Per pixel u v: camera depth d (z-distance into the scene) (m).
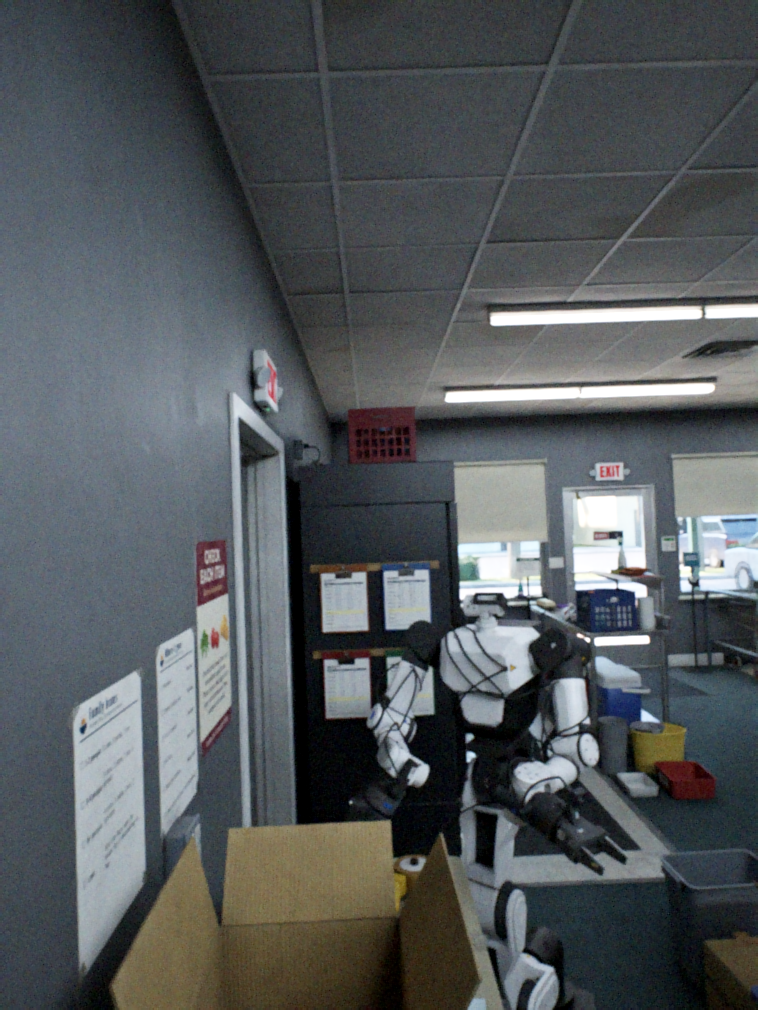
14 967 0.800
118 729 1.141
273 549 3.318
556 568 8.230
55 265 0.973
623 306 4.060
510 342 4.908
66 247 1.012
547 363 5.602
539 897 3.271
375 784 1.825
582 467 8.268
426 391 6.597
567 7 1.727
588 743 1.868
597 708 5.136
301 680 3.969
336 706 3.459
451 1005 0.866
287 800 3.285
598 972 2.714
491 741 2.108
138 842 1.215
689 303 4.064
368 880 1.257
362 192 2.635
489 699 2.059
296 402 4.259
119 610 1.170
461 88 2.028
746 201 2.824
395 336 4.631
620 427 8.286
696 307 4.081
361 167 2.454
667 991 2.591
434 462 3.528
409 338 4.693
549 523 8.245
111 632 1.131
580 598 5.363
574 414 8.285
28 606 0.862
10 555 0.824
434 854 1.201
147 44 1.446
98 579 1.086
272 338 3.251
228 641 2.022
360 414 3.602
